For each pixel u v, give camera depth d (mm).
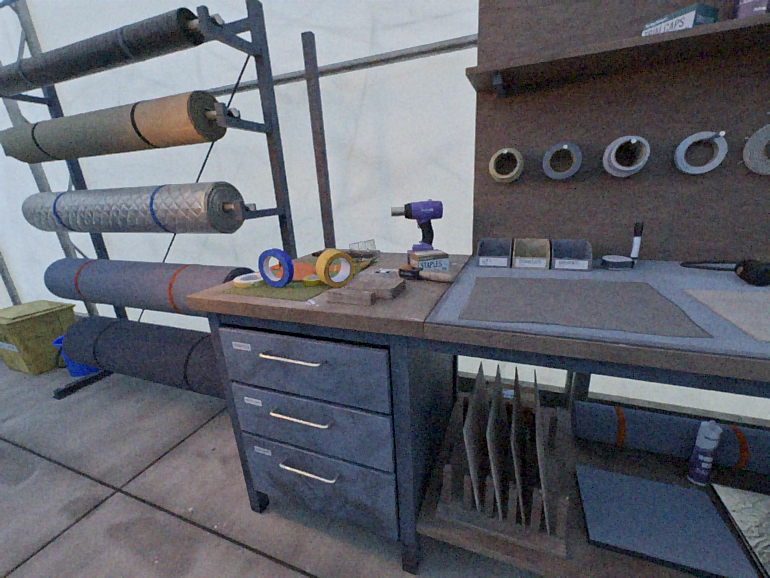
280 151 1550
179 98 1276
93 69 1464
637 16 992
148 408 1969
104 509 1346
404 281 973
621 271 1048
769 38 845
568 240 1217
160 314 2943
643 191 1110
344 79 1754
